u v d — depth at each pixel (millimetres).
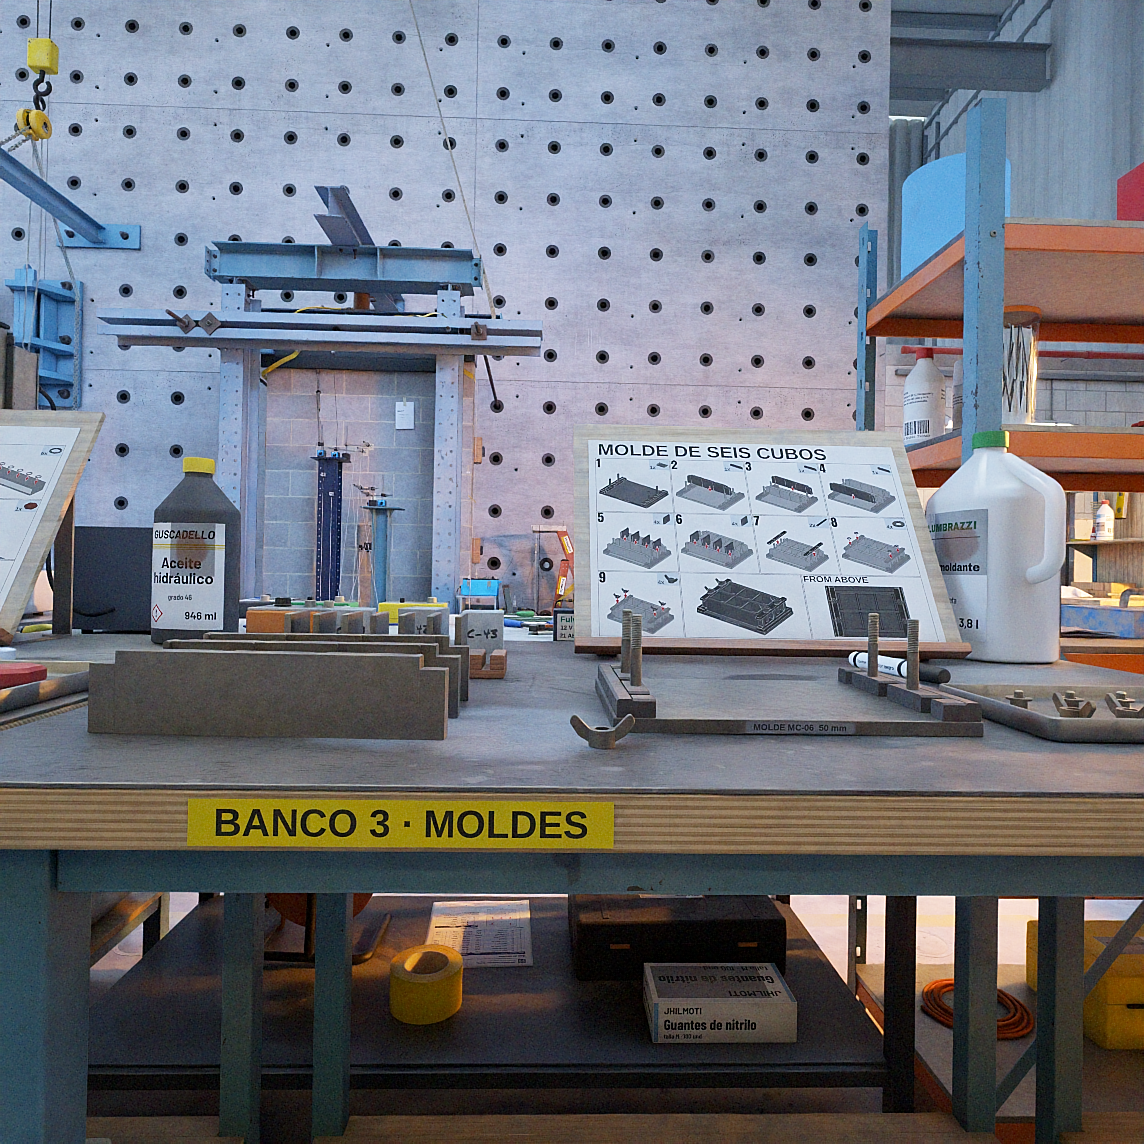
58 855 386
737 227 7077
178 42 6918
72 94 6884
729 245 7073
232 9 6937
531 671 736
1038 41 9060
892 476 989
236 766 373
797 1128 992
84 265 6877
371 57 6975
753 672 759
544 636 1223
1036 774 386
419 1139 961
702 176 7069
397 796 346
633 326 7038
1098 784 370
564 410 7012
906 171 11816
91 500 6864
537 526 6262
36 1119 379
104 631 1168
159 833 343
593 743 424
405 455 5727
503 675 684
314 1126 964
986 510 884
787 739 457
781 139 7096
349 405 5716
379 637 561
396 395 5728
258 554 6910
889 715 489
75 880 385
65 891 386
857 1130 990
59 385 6808
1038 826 356
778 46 7102
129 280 6889
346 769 372
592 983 1351
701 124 7072
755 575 903
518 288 7005
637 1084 1124
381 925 1518
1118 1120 1017
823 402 7092
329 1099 965
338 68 6965
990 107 1126
